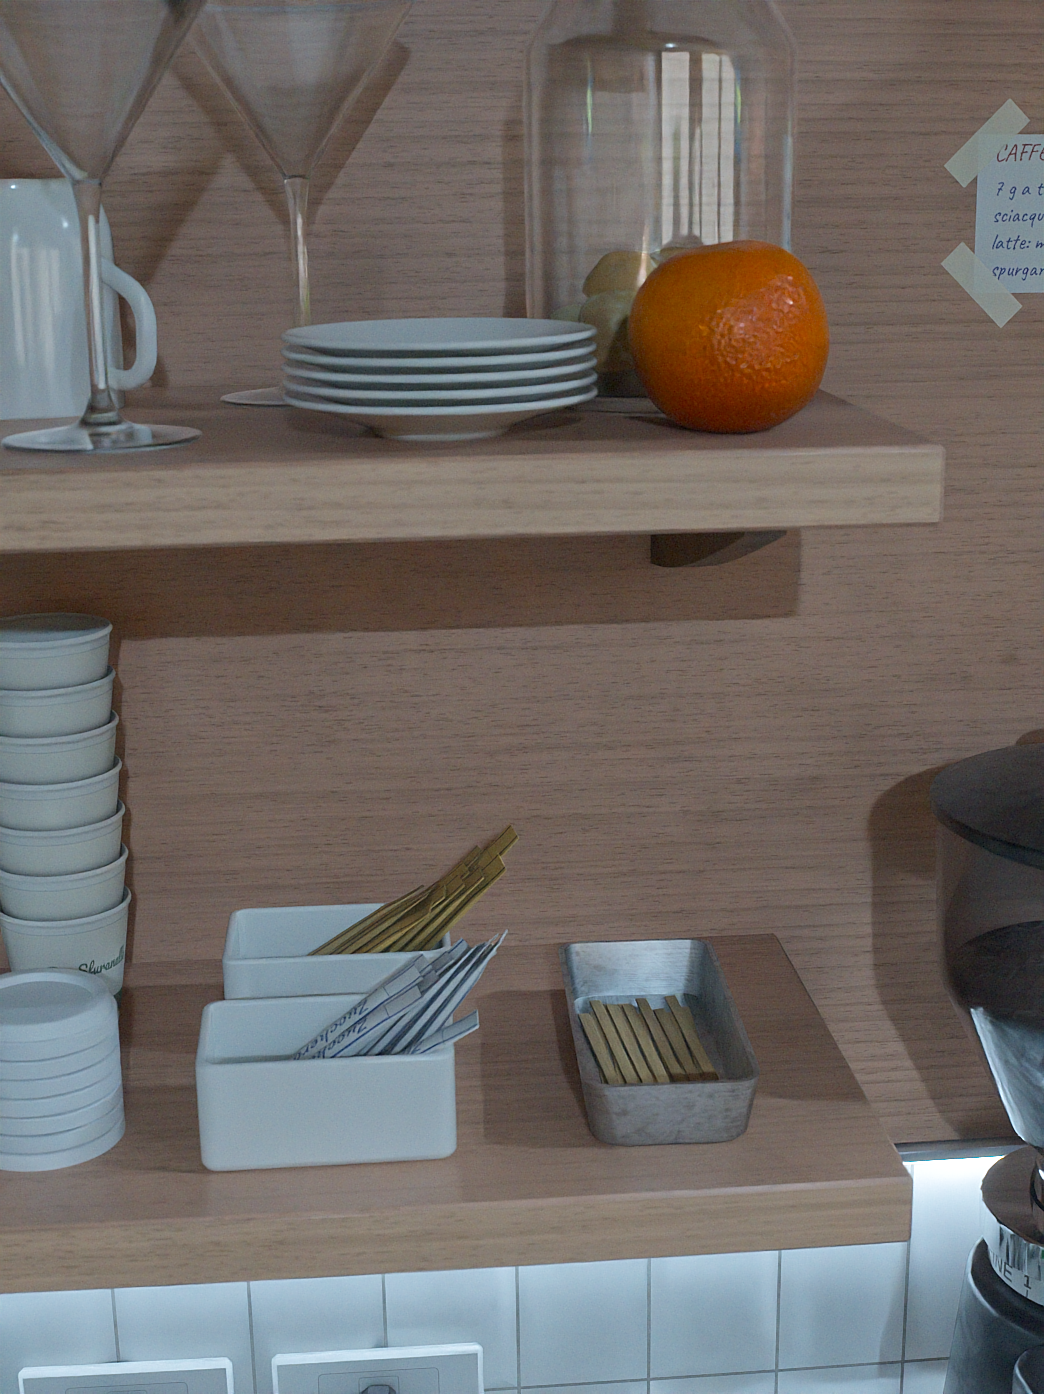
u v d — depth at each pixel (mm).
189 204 932
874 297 972
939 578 1012
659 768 1025
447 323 812
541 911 1040
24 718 887
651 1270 1119
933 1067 1084
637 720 1017
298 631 989
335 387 742
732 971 1003
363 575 985
